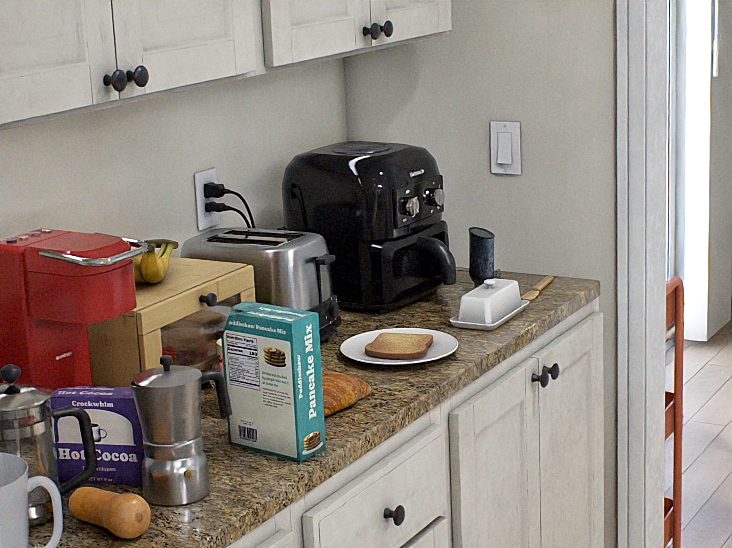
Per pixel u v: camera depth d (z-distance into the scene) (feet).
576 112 9.939
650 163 9.812
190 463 6.428
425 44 10.396
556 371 8.922
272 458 6.944
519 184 10.285
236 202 9.736
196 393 6.390
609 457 10.439
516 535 8.850
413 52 10.460
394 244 9.205
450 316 9.187
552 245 10.269
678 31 17.997
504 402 8.510
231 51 7.690
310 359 6.849
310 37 8.347
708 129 17.410
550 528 9.316
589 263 10.158
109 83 6.821
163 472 6.397
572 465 9.569
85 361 7.459
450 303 9.484
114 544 6.066
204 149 9.374
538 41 9.956
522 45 10.022
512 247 10.432
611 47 9.703
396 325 9.045
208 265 8.364
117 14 6.866
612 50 9.705
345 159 9.229
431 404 7.808
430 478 7.741
